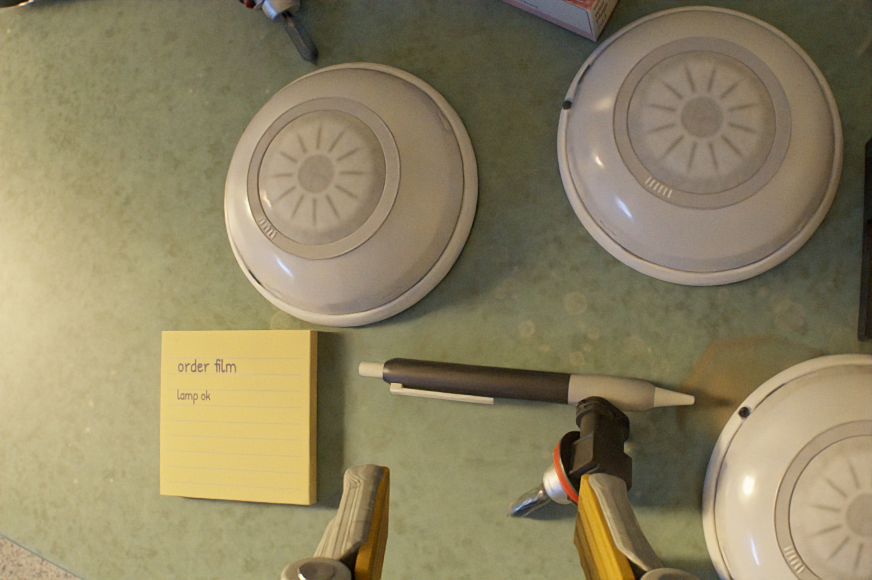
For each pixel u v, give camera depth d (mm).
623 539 226
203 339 397
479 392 360
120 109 431
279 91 399
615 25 371
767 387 335
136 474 409
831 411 308
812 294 341
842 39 346
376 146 358
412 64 393
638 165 331
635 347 357
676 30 336
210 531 397
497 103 381
